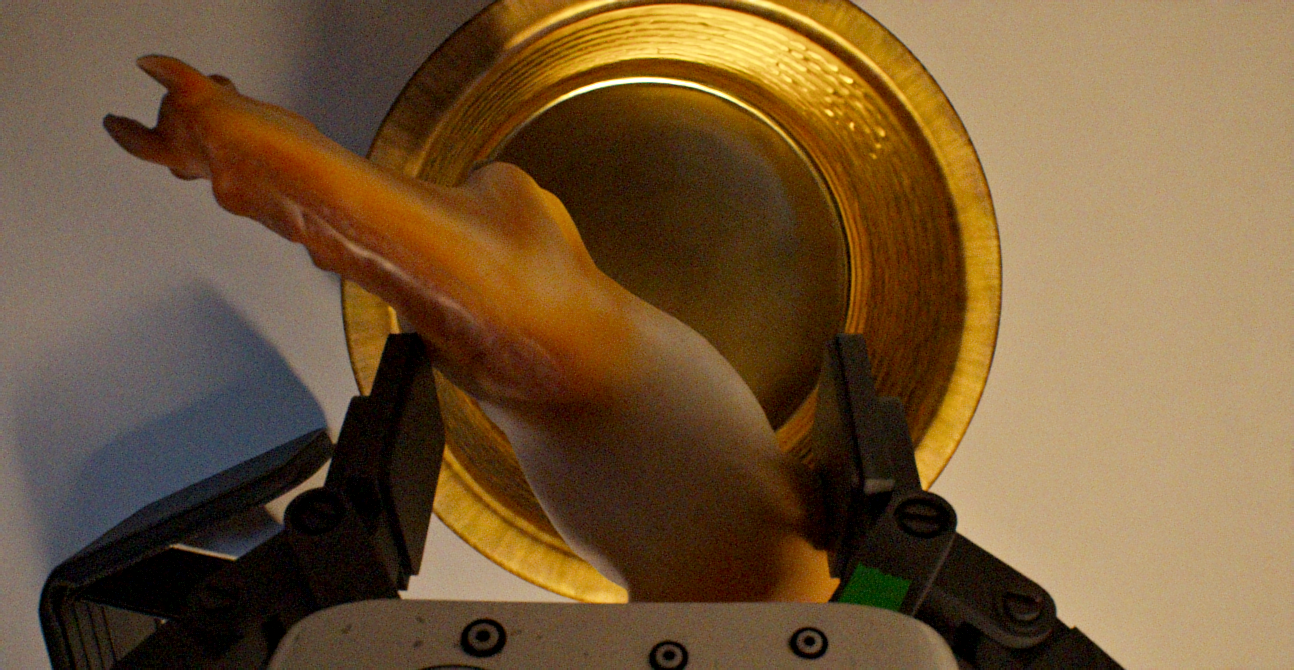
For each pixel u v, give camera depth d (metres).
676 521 0.190
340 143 0.447
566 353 0.189
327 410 0.456
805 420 0.476
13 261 0.430
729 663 0.132
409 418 0.182
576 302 0.192
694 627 0.138
